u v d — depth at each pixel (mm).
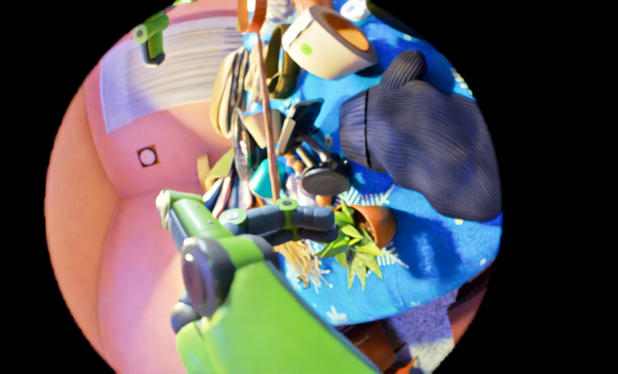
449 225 87
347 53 88
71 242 430
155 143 1356
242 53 522
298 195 367
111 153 1075
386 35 58
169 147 1483
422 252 125
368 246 131
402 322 557
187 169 1806
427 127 68
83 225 676
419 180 95
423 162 84
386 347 458
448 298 286
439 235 101
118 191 1458
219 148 1782
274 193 407
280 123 419
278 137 424
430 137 68
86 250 653
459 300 109
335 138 251
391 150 116
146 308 785
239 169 779
